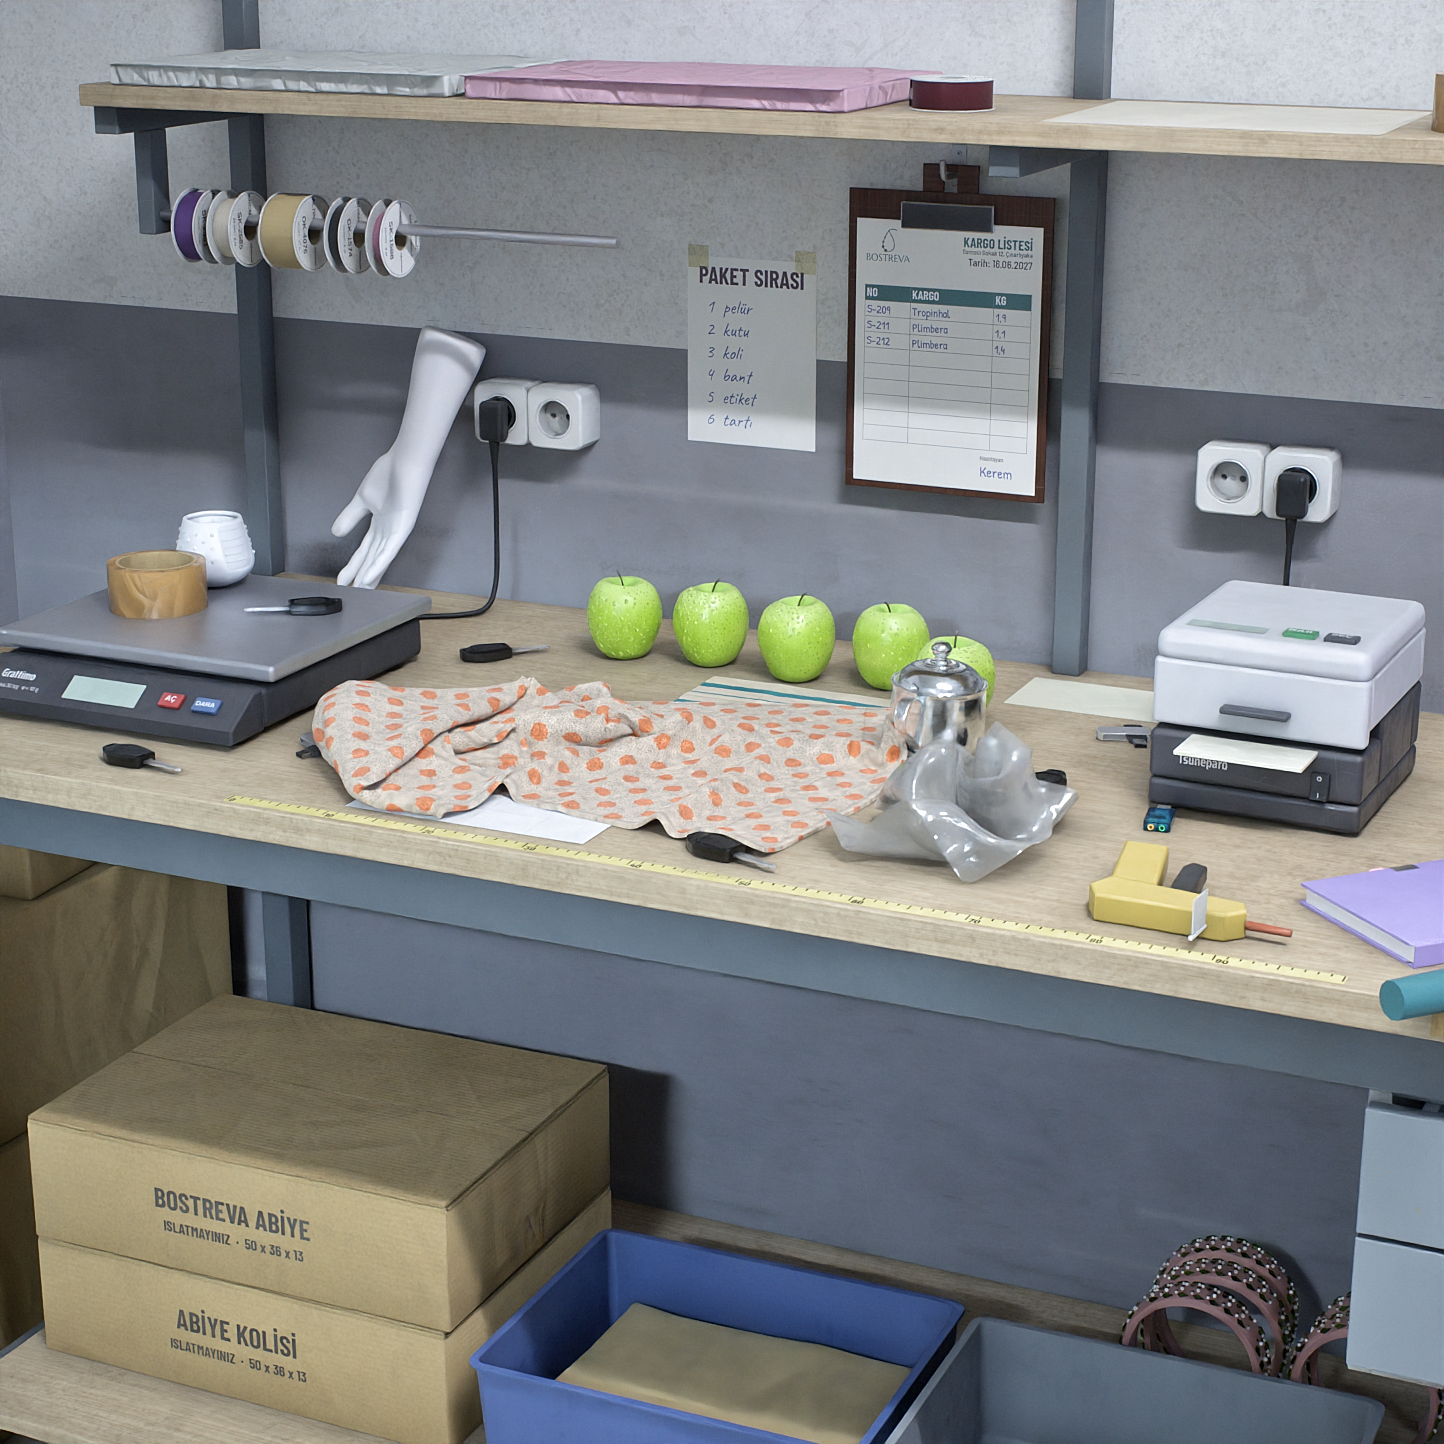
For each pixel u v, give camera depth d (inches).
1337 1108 113.76
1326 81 102.76
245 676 103.35
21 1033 120.28
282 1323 110.21
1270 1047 83.33
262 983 136.12
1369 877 87.47
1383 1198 82.97
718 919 90.37
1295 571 108.35
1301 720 92.74
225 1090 115.07
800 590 117.75
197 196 114.60
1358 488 106.40
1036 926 85.33
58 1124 112.14
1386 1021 80.35
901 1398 102.96
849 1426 105.35
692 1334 112.09
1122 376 109.17
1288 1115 114.77
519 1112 113.09
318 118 121.46
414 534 125.24
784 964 89.77
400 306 122.30
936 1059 121.16
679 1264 114.51
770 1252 124.41
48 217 129.06
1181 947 83.71
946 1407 105.17
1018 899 87.59
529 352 120.17
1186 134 93.55
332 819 94.86
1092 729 104.89
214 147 124.15
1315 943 84.03
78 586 134.25
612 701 103.40
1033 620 113.60
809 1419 105.93
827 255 113.07
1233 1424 105.12
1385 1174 82.73
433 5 117.58
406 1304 107.28
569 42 115.36
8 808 102.11
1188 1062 116.05
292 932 132.12
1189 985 82.69
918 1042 121.31
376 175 121.01
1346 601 97.71
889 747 99.30
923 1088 121.83
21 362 132.03
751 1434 100.68
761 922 88.41
